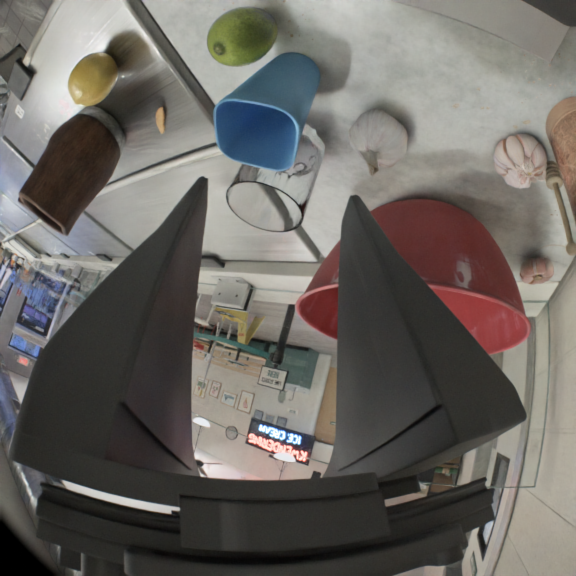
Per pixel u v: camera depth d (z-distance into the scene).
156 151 0.404
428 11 0.169
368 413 0.074
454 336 0.061
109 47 0.233
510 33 0.155
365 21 0.190
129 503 2.290
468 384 0.052
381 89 0.247
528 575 0.215
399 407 0.060
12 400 2.078
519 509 0.399
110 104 0.319
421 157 0.308
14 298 4.173
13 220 1.070
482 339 0.400
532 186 0.293
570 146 0.175
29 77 0.246
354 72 0.237
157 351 0.052
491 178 0.304
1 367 2.692
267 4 0.185
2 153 0.467
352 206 0.095
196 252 0.082
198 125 0.346
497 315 0.378
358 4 0.177
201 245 0.089
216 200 0.496
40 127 0.367
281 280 0.712
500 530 0.436
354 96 0.260
